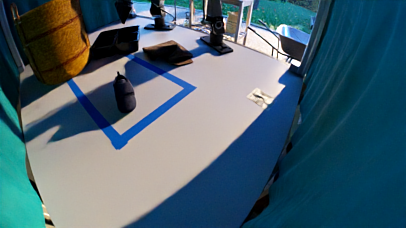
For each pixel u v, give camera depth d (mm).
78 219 221
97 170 314
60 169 299
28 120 399
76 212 231
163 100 485
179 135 395
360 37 136
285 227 106
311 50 517
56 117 421
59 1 391
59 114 431
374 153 56
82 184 283
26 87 539
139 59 664
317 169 148
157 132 401
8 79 422
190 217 252
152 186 299
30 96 492
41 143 343
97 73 595
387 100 57
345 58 184
